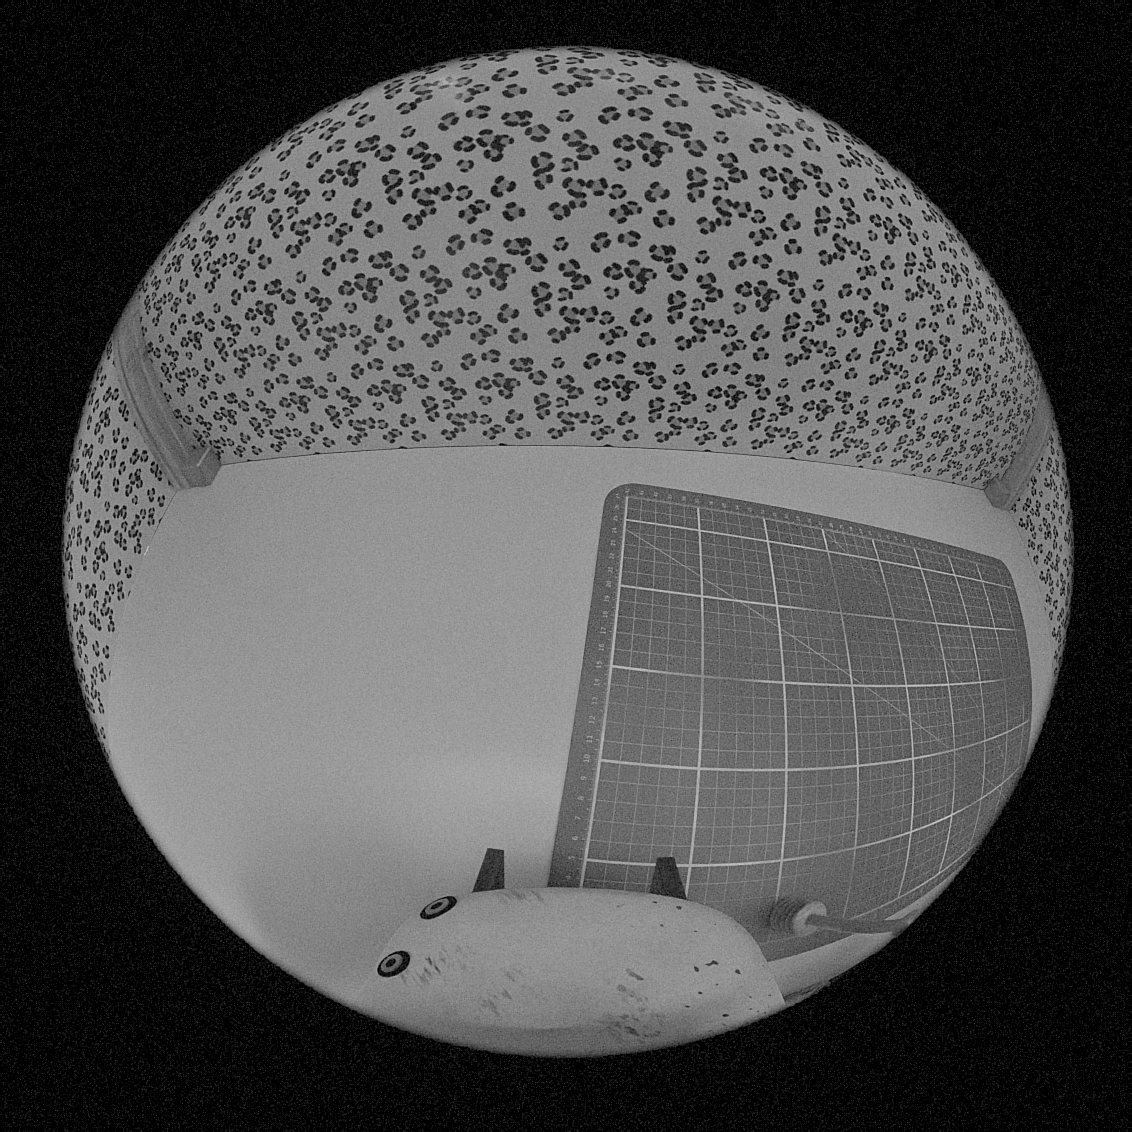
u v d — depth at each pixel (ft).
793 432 0.981
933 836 0.455
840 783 0.569
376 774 0.583
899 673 0.686
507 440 1.021
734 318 0.738
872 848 0.482
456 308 0.726
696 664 0.710
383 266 0.630
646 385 0.890
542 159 0.485
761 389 0.881
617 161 0.487
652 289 0.700
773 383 0.863
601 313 0.747
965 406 0.809
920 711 0.631
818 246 0.570
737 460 1.036
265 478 0.963
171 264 0.417
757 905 0.456
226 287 0.567
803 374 0.833
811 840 0.514
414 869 0.497
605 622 0.755
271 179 0.384
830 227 0.526
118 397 0.566
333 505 0.908
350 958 0.367
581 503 0.927
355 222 0.541
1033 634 0.711
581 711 0.659
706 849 0.524
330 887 0.452
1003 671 0.653
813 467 1.044
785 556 0.852
